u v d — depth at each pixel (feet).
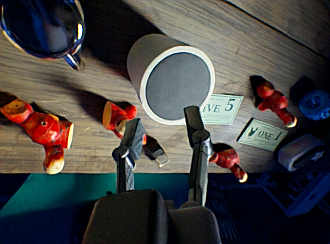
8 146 0.921
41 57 0.590
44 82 0.831
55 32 0.563
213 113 1.275
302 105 1.476
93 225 0.183
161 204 0.196
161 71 0.643
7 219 1.568
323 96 1.385
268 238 13.733
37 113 0.832
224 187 7.795
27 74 0.793
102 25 0.795
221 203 4.684
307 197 6.719
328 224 18.221
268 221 11.825
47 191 1.561
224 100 1.246
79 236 1.761
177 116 0.768
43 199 1.589
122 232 0.170
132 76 0.763
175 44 0.644
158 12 0.843
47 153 0.815
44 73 0.813
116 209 0.191
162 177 1.975
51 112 0.908
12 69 0.767
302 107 1.472
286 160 1.768
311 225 16.126
